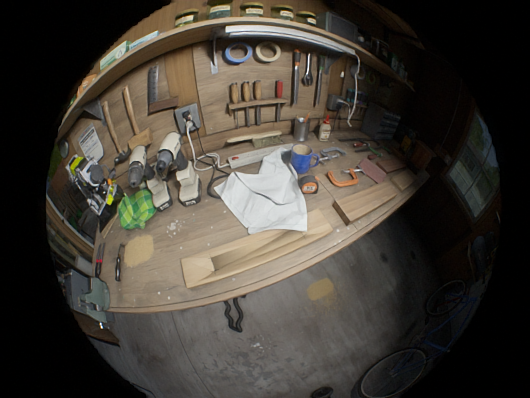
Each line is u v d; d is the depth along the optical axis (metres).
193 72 0.363
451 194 0.774
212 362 0.622
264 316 0.950
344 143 0.789
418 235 1.347
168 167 0.581
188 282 0.309
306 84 0.561
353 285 1.084
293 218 0.435
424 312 0.684
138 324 0.647
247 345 0.778
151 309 0.247
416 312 0.734
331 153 0.701
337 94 0.699
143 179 0.473
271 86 0.556
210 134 0.649
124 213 0.397
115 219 0.418
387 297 0.953
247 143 0.733
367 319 0.857
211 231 0.425
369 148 0.768
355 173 0.613
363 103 0.755
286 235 0.405
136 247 0.360
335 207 0.478
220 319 0.904
